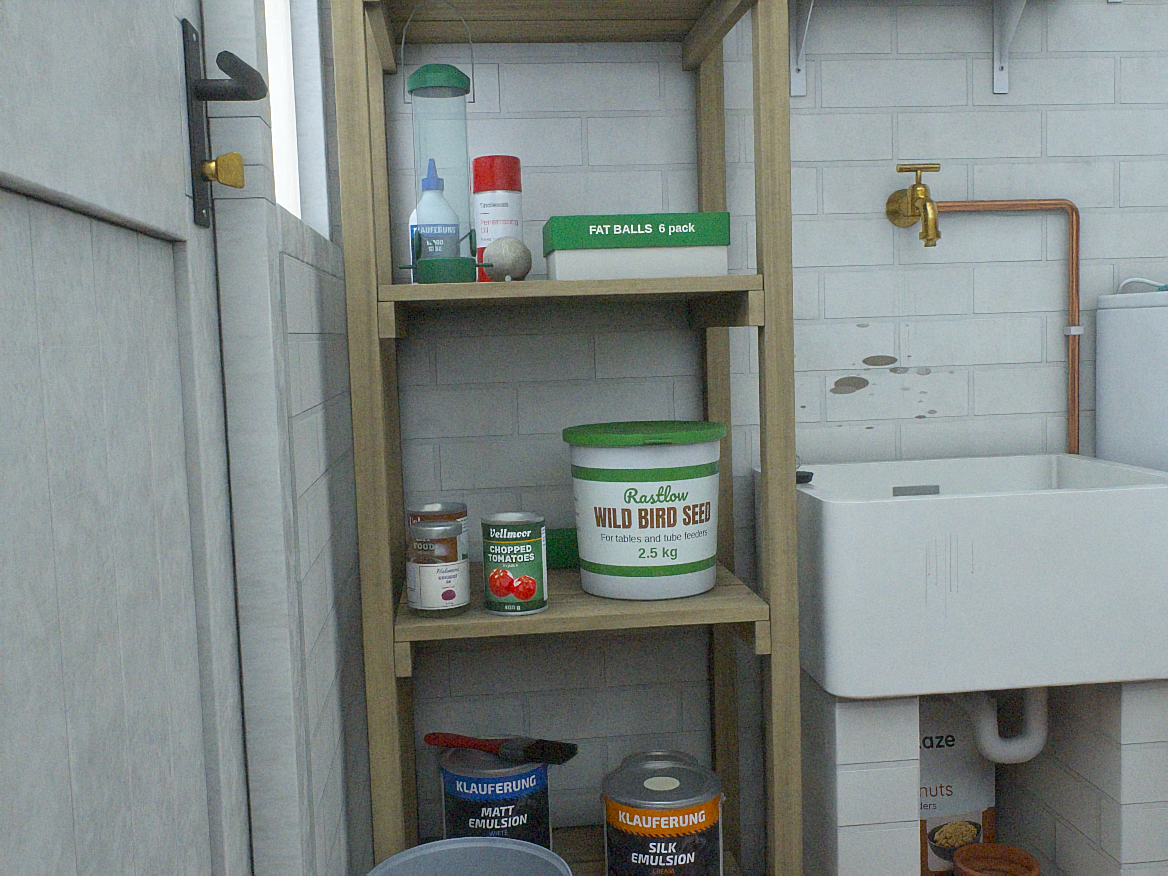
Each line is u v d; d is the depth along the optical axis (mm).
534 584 1360
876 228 1711
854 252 1711
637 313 1685
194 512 911
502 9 1461
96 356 693
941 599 1356
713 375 1667
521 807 1544
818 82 1685
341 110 1271
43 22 592
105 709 682
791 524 1362
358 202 1280
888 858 1407
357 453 1303
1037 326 1749
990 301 1739
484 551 1370
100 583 683
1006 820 1748
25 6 567
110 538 705
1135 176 1746
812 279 1708
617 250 1358
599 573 1427
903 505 1341
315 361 1244
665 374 1697
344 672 1396
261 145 978
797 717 1382
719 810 1455
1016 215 1732
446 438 1672
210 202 976
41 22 589
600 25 1553
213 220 990
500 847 1320
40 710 580
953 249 1726
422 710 1701
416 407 1664
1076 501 1363
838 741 1389
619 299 1529
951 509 1348
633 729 1736
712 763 1742
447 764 1575
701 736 1748
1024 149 1725
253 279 986
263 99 996
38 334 602
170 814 815
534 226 1660
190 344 900
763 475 1373
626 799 1433
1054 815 1601
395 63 1575
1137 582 1379
